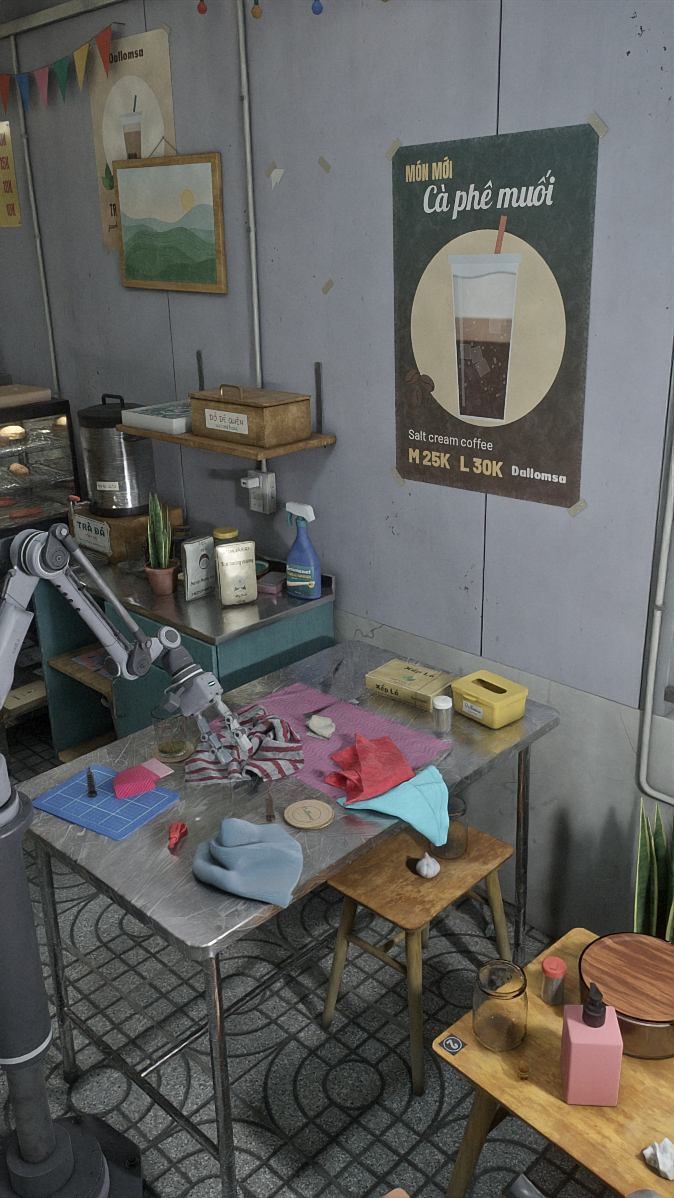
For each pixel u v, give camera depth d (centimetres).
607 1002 155.6
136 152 290.1
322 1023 228.8
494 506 231.7
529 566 229.2
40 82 309.4
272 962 250.6
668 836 222.1
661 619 208.5
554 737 237.8
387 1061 219.8
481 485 232.6
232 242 271.3
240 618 260.4
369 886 210.8
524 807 225.1
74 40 296.7
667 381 193.1
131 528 305.1
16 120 330.7
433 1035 226.5
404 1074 216.3
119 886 163.4
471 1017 165.8
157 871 167.0
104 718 350.1
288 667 244.5
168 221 285.9
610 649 219.5
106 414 297.0
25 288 356.2
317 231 247.8
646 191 185.8
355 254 241.0
